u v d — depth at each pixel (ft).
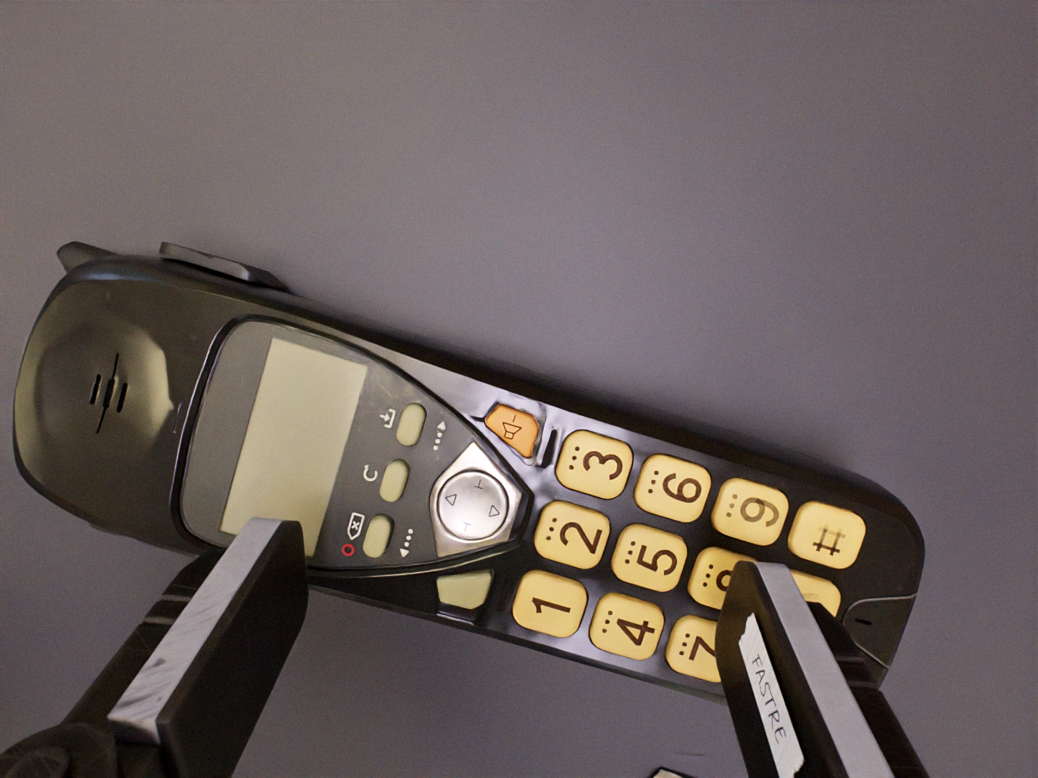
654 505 0.373
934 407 0.479
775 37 0.455
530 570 0.380
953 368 0.477
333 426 0.376
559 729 0.496
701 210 0.464
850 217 0.466
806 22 0.454
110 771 0.193
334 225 0.461
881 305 0.472
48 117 0.451
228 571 0.278
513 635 0.383
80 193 0.456
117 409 0.375
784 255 0.468
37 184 0.455
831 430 0.479
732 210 0.464
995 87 0.460
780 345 0.473
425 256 0.464
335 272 0.464
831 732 0.229
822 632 0.290
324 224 0.461
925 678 0.497
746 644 0.298
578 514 0.373
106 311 0.364
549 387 0.381
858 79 0.458
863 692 0.262
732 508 0.374
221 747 0.255
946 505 0.485
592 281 0.467
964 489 0.485
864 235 0.467
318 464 0.378
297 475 0.378
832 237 0.467
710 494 0.377
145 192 0.457
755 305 0.470
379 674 0.490
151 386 0.371
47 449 0.371
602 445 0.369
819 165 0.463
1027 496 0.486
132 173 0.456
